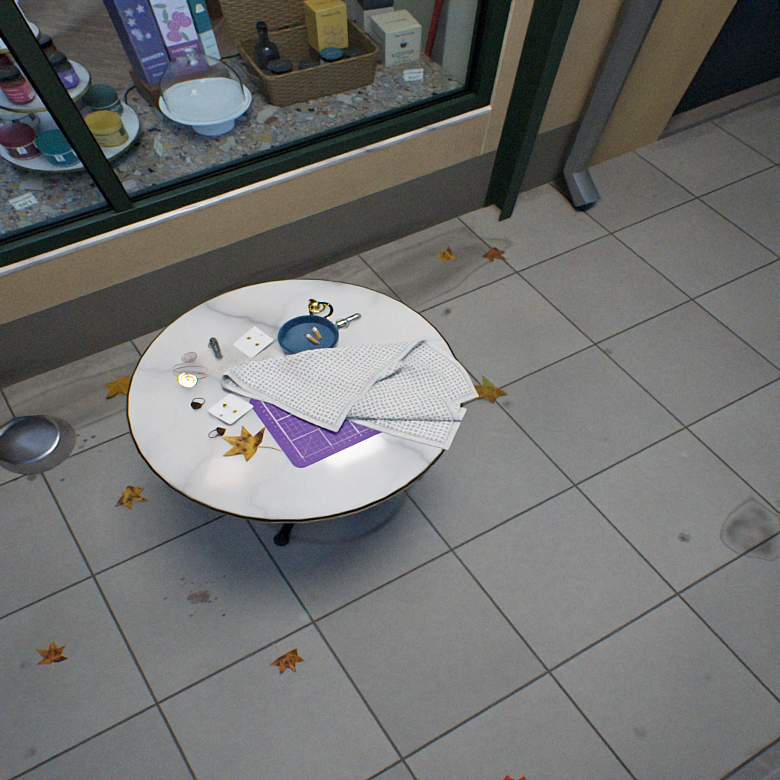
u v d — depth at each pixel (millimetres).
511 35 1550
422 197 1983
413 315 1119
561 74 1776
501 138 1900
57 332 1717
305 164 1613
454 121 1731
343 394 1015
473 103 1716
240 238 1738
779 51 2431
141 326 1876
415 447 988
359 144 1643
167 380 1045
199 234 1645
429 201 2021
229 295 1137
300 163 1601
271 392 1019
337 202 1802
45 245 1441
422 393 1014
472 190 2086
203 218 1600
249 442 987
